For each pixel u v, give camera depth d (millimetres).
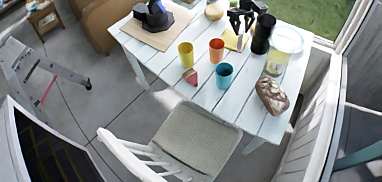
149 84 1382
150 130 1032
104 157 736
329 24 2273
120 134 938
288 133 1087
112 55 1571
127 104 1173
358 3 855
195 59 823
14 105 282
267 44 832
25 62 1102
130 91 1283
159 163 467
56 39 1550
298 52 859
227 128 721
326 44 1086
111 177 623
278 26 1022
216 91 687
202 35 965
